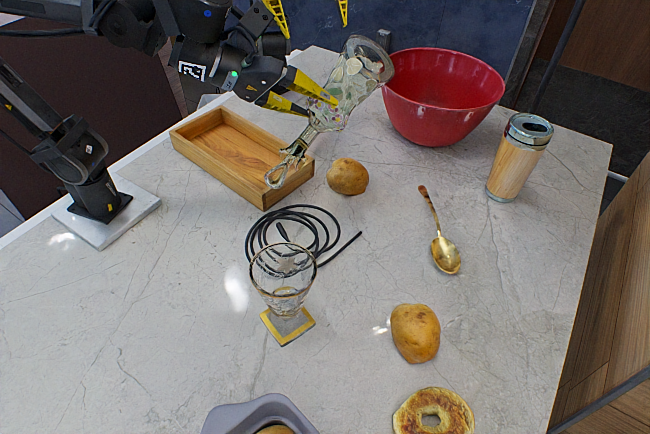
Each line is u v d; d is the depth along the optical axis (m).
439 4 2.045
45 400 0.547
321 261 0.727
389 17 2.239
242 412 0.471
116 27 0.471
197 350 0.607
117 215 0.768
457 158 0.940
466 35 2.066
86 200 0.729
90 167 0.681
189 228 0.771
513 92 2.106
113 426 0.529
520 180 0.788
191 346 0.611
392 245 0.757
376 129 1.008
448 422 0.520
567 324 0.653
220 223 0.782
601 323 0.814
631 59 1.843
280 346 0.616
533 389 0.579
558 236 0.784
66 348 0.600
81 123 0.675
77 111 1.702
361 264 0.725
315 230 0.765
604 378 0.676
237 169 0.874
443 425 0.520
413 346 0.567
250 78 0.531
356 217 0.803
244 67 0.522
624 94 1.948
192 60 0.503
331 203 0.827
